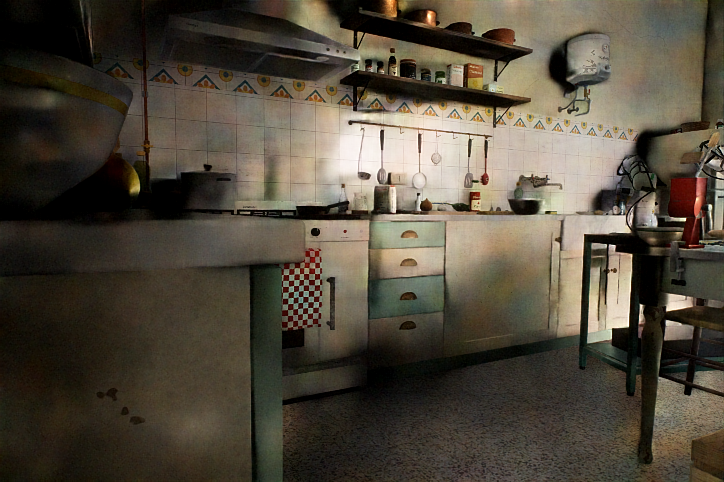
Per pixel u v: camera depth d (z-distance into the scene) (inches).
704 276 59.33
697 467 61.01
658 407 86.48
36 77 12.89
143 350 9.60
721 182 144.11
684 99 174.48
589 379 100.57
